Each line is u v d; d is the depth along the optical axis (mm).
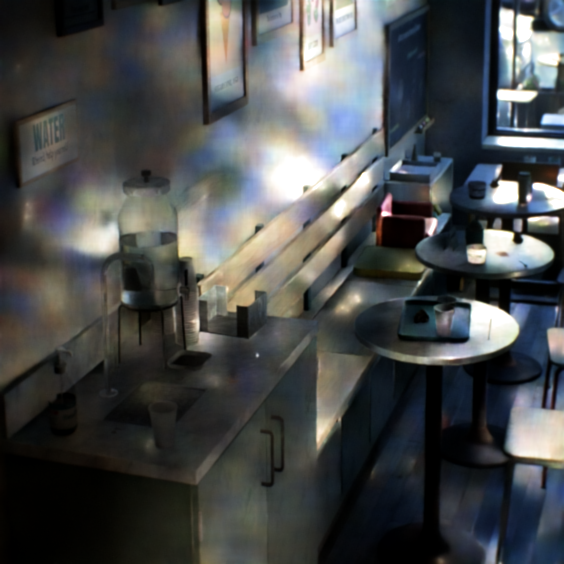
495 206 5725
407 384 5871
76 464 2914
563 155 7685
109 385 3195
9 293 3006
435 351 4004
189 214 4111
